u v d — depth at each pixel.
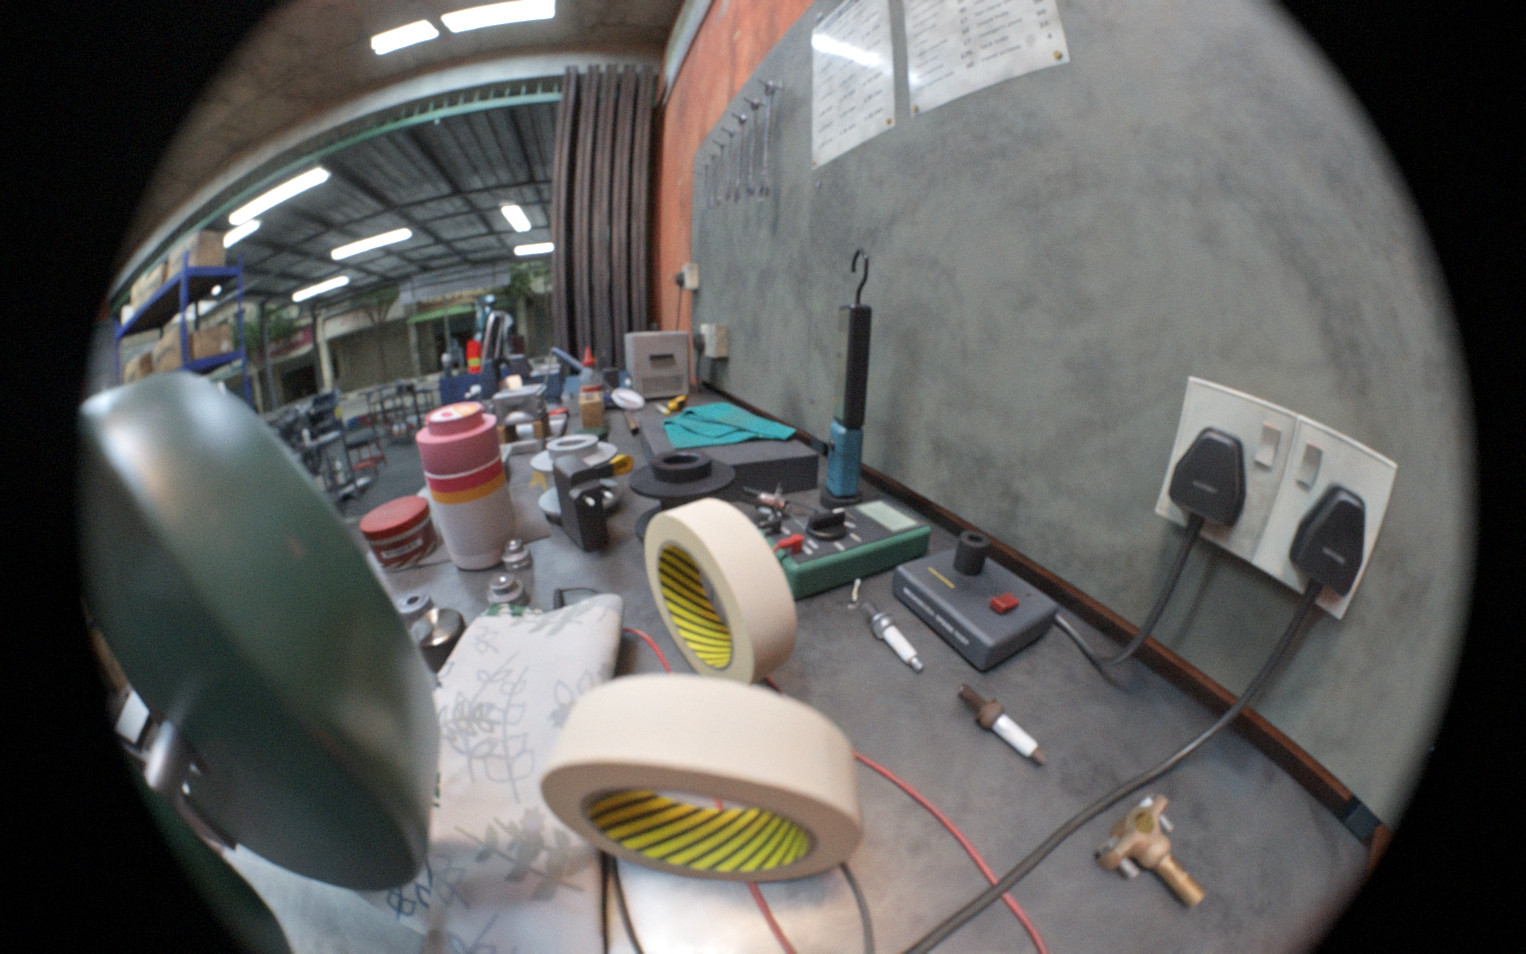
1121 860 0.098
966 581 0.298
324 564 0.056
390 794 0.051
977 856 0.130
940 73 0.266
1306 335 0.088
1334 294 0.059
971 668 0.251
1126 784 0.140
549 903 0.100
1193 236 0.141
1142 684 0.210
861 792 0.174
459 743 0.155
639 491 0.351
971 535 0.311
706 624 0.264
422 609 0.262
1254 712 0.142
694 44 1.119
